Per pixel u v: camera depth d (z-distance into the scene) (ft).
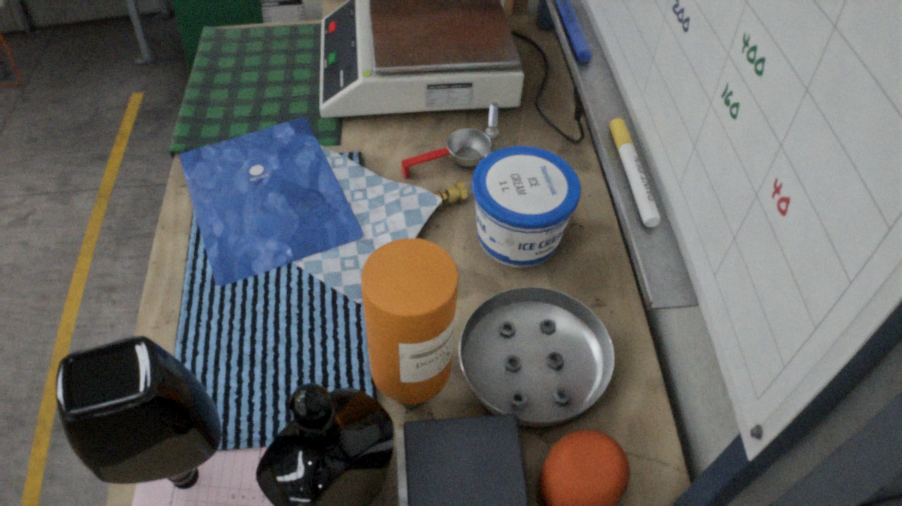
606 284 2.784
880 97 1.070
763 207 1.538
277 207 2.949
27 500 4.920
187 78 8.299
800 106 1.342
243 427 2.325
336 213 2.938
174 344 2.534
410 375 2.009
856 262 1.183
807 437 1.646
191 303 2.637
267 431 2.321
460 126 3.344
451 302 1.828
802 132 1.345
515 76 3.225
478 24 3.374
